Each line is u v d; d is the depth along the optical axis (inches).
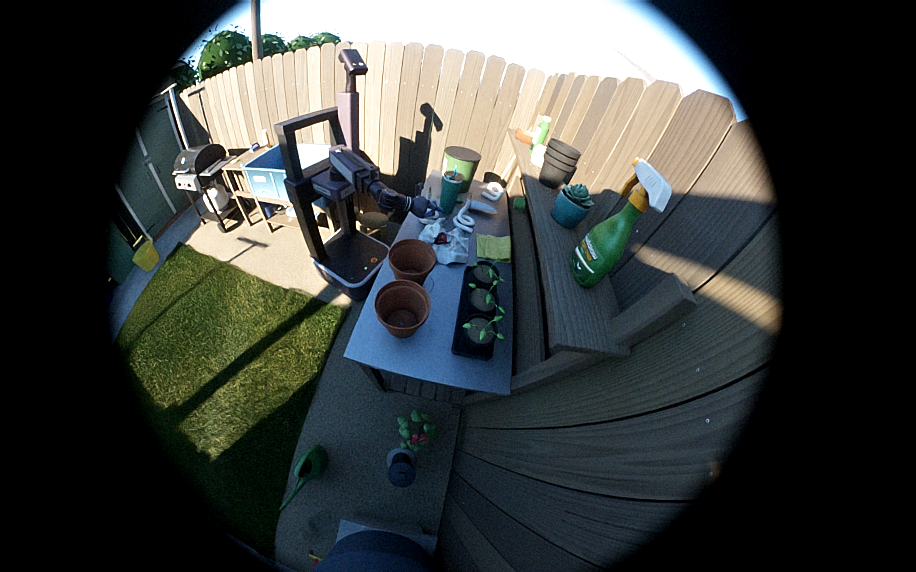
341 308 61.23
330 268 57.52
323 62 40.38
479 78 43.02
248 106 48.74
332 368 50.10
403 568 12.31
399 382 42.67
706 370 5.32
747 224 3.91
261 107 50.07
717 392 4.21
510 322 28.94
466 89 46.05
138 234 47.18
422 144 61.13
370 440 41.27
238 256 63.00
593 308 12.29
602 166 18.22
